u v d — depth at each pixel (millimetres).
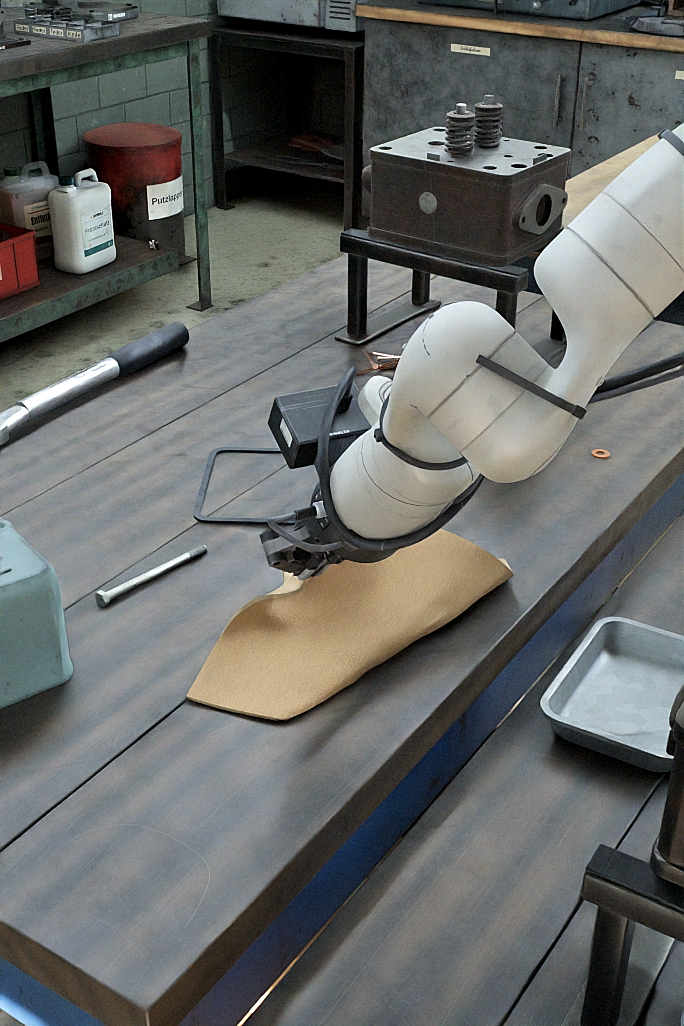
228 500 1272
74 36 3357
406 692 1003
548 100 4148
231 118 5103
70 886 822
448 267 1505
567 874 915
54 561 1168
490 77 4228
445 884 905
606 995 768
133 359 1530
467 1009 812
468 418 679
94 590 1128
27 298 3657
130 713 976
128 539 1204
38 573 959
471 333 674
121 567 1160
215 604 1109
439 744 1111
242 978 911
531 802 980
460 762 1170
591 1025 787
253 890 820
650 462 1354
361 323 1635
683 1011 809
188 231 4870
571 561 1177
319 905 990
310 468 1334
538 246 1531
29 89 3258
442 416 689
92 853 847
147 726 963
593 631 1130
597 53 3991
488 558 1073
